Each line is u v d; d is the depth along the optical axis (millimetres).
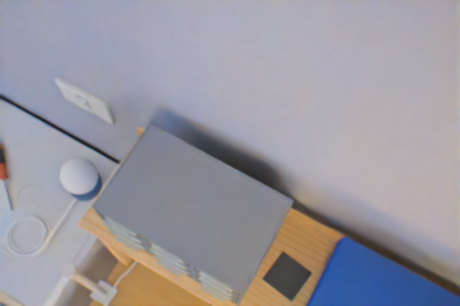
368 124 575
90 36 761
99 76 880
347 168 692
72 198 1258
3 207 1247
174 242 739
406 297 754
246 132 762
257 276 871
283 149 746
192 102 772
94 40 765
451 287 863
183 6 567
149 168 779
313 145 687
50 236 1211
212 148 892
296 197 882
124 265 1251
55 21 780
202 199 763
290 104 627
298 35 505
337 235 868
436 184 608
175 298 1225
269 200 764
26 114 1338
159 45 673
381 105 532
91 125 1167
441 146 539
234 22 543
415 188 642
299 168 773
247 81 633
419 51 439
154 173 776
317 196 830
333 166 709
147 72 764
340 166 698
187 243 738
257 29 532
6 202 1252
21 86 1195
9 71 1141
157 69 738
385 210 742
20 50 980
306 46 514
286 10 483
